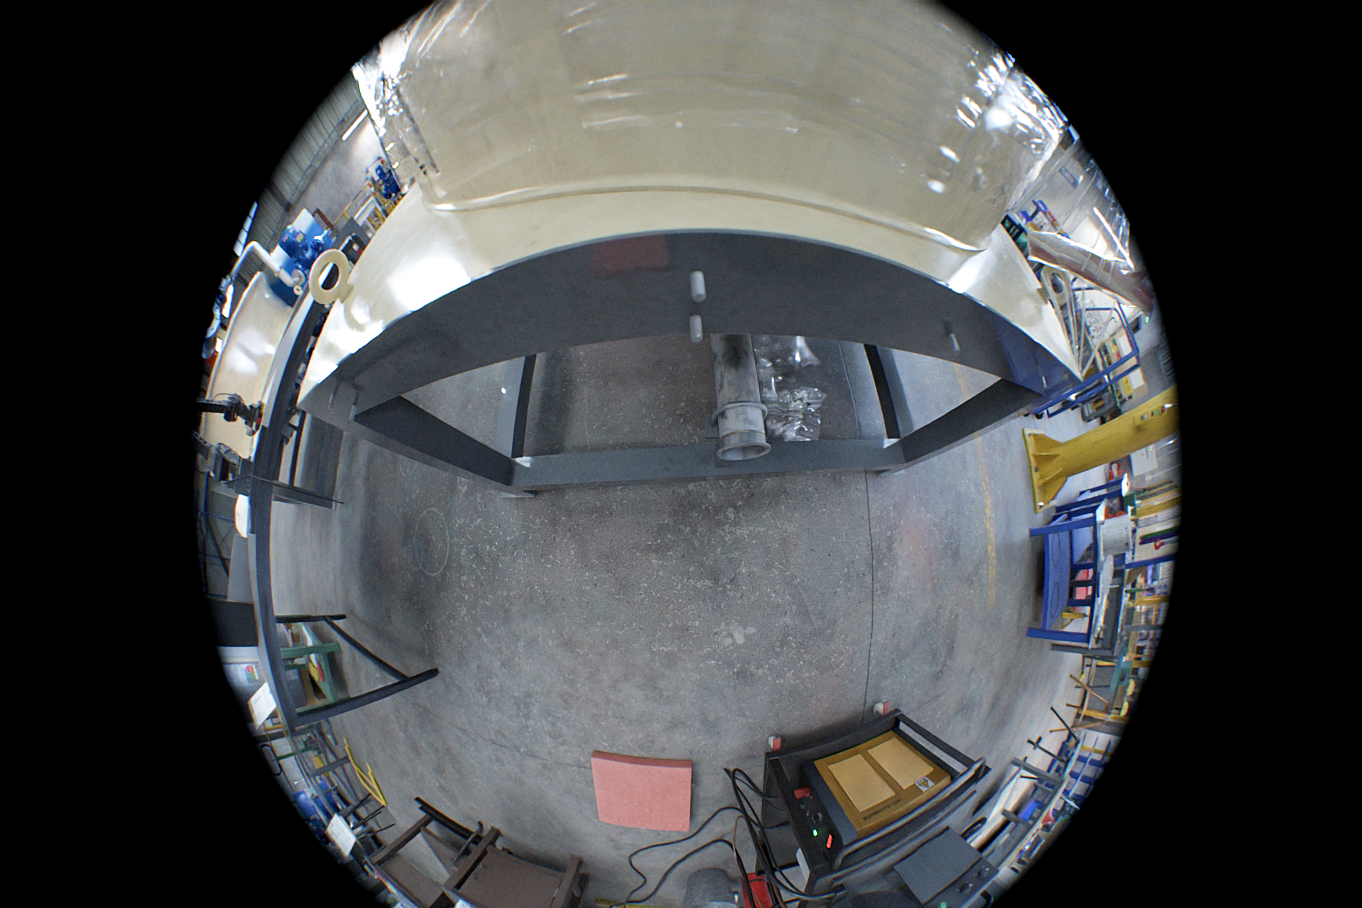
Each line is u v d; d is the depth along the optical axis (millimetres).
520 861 467
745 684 883
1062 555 727
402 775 597
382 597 896
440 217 183
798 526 999
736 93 86
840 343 1162
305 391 145
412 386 241
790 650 907
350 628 820
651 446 1059
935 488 1023
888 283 170
